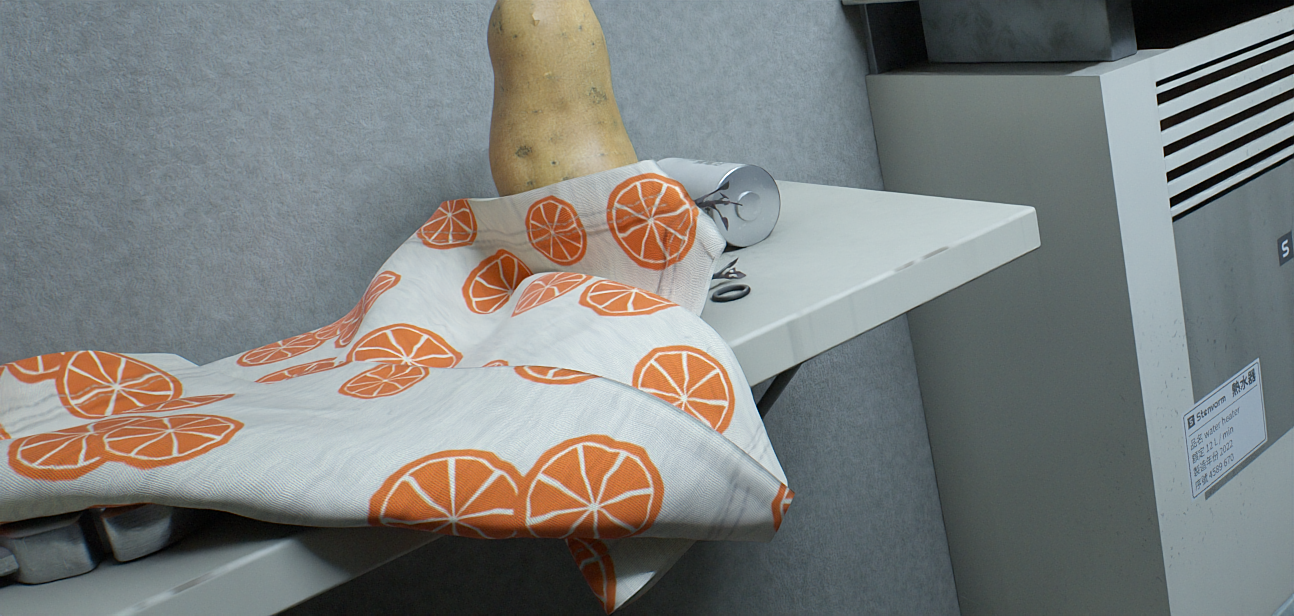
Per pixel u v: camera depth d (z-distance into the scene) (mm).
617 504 306
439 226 450
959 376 665
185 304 425
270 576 279
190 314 426
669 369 348
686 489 317
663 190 398
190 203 425
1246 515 644
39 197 391
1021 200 594
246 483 275
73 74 397
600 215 403
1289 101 659
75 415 329
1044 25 594
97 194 403
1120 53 573
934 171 634
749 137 603
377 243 475
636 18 555
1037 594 667
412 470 289
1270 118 645
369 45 470
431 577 494
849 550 660
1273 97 684
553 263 416
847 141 649
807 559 639
